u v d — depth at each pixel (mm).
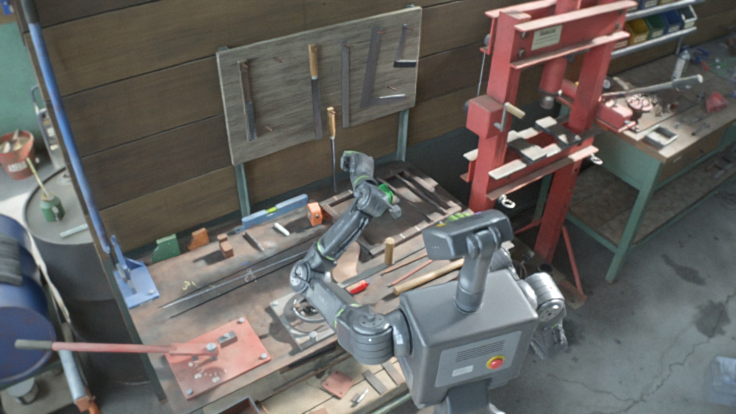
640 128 2595
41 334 1907
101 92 1514
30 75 3550
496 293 1285
